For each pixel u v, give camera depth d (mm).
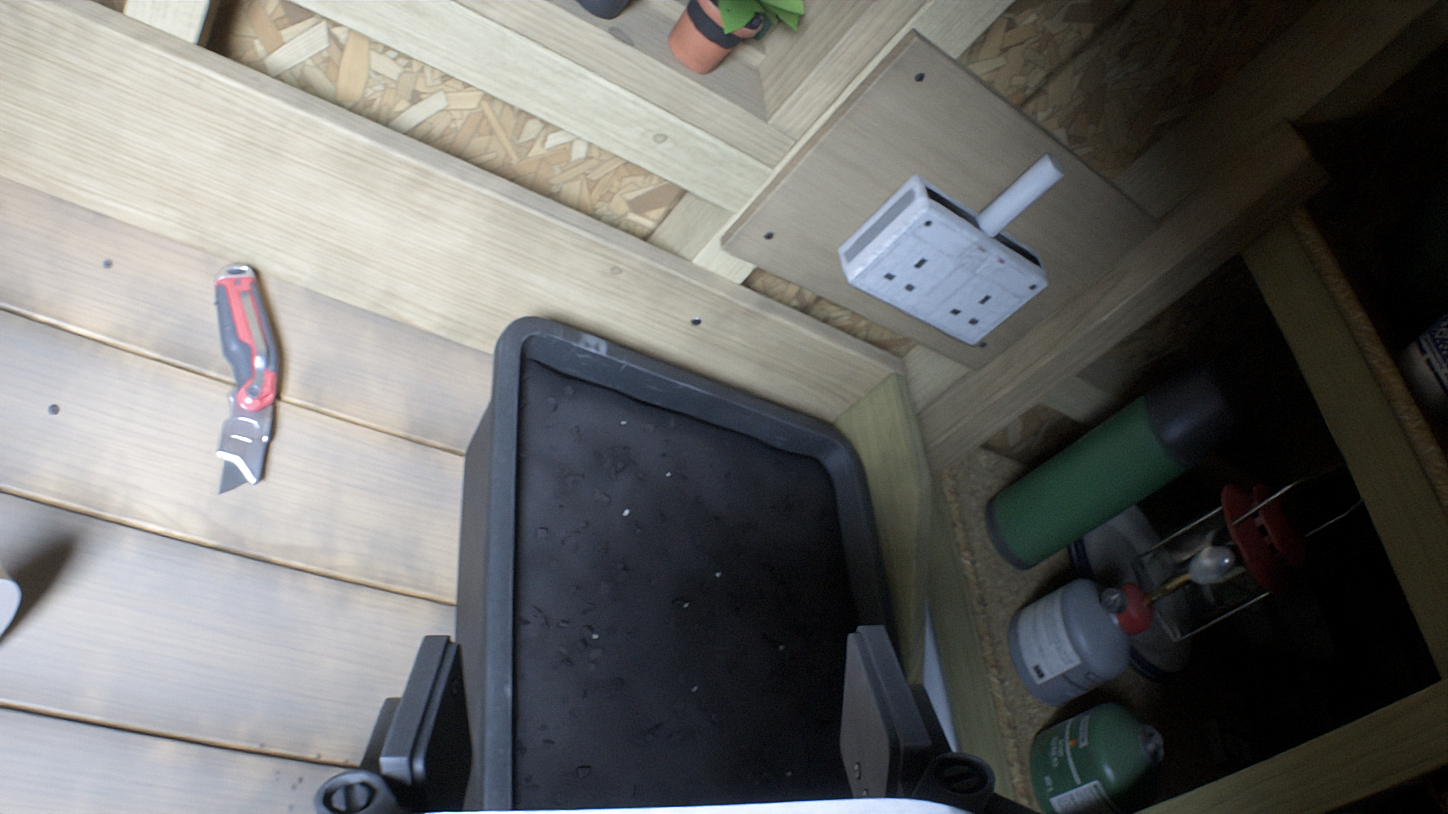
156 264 575
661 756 536
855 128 615
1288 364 1078
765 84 640
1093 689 872
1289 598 1187
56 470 469
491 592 496
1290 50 680
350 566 566
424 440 653
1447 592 518
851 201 666
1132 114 745
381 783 143
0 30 449
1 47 457
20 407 471
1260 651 1096
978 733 788
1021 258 697
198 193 565
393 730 152
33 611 426
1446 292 641
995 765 764
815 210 668
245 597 511
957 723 810
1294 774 527
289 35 591
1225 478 1120
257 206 582
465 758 182
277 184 571
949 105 608
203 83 504
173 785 432
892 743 159
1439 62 726
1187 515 1285
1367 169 825
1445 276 641
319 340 635
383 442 629
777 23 652
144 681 448
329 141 553
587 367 652
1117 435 800
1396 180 841
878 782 165
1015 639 813
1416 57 625
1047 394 831
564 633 540
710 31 570
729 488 693
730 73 627
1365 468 585
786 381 808
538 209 628
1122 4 660
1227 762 940
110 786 411
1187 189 732
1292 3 669
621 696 542
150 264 572
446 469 652
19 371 479
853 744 187
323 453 594
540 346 629
